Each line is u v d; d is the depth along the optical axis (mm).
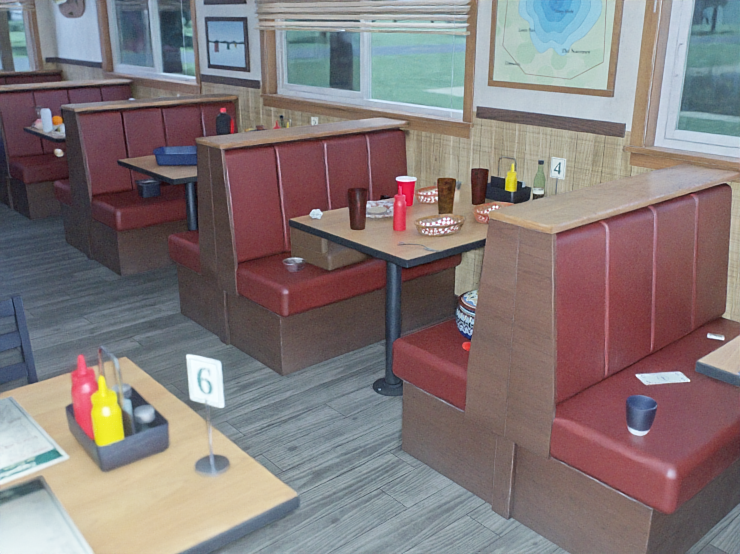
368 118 4280
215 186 3422
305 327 3399
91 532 1228
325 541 2323
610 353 2352
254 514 1276
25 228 5729
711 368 1827
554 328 2100
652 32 2885
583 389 2286
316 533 2359
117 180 4847
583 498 2180
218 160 3348
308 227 3034
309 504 2500
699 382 2371
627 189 2451
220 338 3740
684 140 2994
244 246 3483
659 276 2488
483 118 3627
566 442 2158
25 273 4728
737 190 2782
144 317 4044
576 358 2227
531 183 3509
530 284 2124
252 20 4981
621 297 2346
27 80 7681
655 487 1957
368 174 3931
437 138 3912
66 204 5136
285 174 3573
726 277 2835
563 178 3247
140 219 4586
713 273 2755
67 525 1240
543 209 2191
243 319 3551
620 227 2282
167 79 6191
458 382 2457
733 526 2393
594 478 2120
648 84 2944
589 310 2235
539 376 2174
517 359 2226
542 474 2285
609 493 2103
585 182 3281
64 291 4421
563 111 3288
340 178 3796
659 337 2551
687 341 2672
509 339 2233
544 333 2124
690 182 2560
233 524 1250
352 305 3561
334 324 3515
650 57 2913
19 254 5104
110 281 4590
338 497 2537
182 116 5077
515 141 3527
